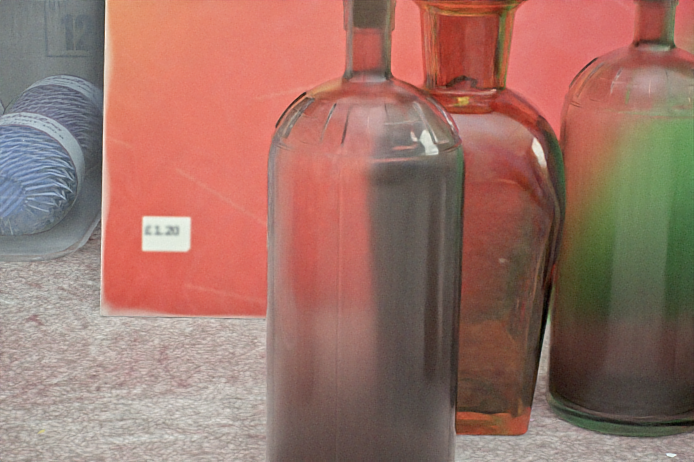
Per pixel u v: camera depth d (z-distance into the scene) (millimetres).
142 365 947
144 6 1030
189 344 983
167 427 857
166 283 1031
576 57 1029
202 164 1030
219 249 1031
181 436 845
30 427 854
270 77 1030
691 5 1028
